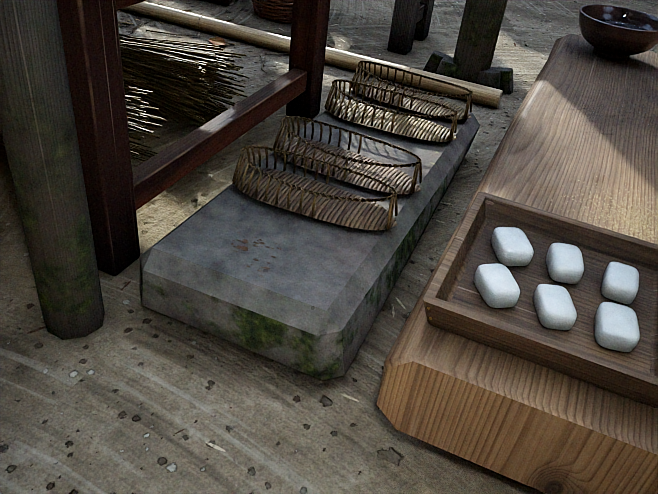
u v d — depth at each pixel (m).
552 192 0.728
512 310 0.530
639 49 1.121
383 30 1.825
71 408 0.654
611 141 0.864
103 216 0.771
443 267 0.534
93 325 0.740
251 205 0.823
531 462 0.497
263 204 0.828
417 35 1.775
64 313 0.708
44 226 0.637
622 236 0.604
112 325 0.756
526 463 0.499
